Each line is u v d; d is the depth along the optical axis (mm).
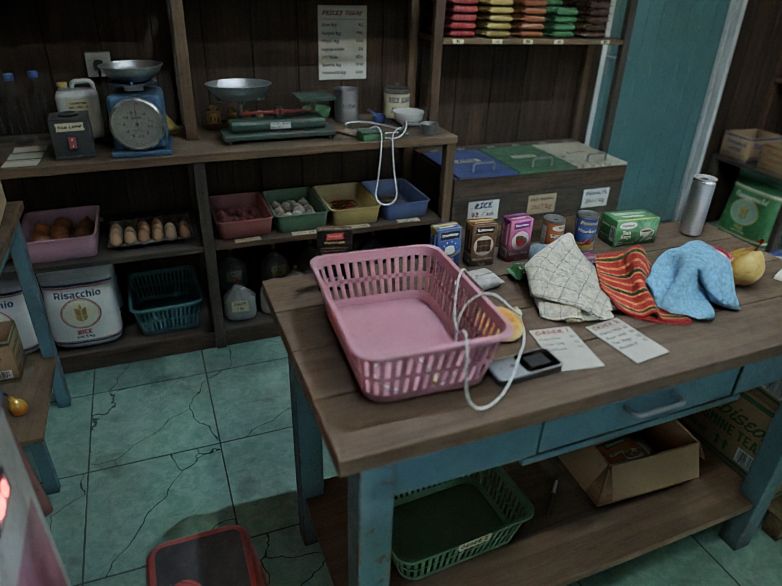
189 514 1654
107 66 1909
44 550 882
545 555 1366
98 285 2131
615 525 1447
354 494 925
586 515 1473
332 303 963
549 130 3014
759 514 1542
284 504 1700
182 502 1690
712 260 1192
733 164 3399
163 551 1297
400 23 2477
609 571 1540
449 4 2312
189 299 2534
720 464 1641
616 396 977
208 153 1990
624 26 2589
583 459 1486
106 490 1715
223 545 1318
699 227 1538
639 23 3001
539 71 2831
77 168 1853
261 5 2247
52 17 2013
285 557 1546
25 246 1752
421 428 870
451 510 1469
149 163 1929
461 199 2456
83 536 1573
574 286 1172
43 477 1654
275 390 2153
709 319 1165
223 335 2349
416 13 2447
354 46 2447
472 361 916
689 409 1164
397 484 933
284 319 1120
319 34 2373
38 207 2285
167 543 1317
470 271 1261
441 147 2830
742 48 3238
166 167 2400
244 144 2101
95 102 2046
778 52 3344
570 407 943
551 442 1039
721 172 3645
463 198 2458
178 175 2432
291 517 1661
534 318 1156
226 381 2188
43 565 863
